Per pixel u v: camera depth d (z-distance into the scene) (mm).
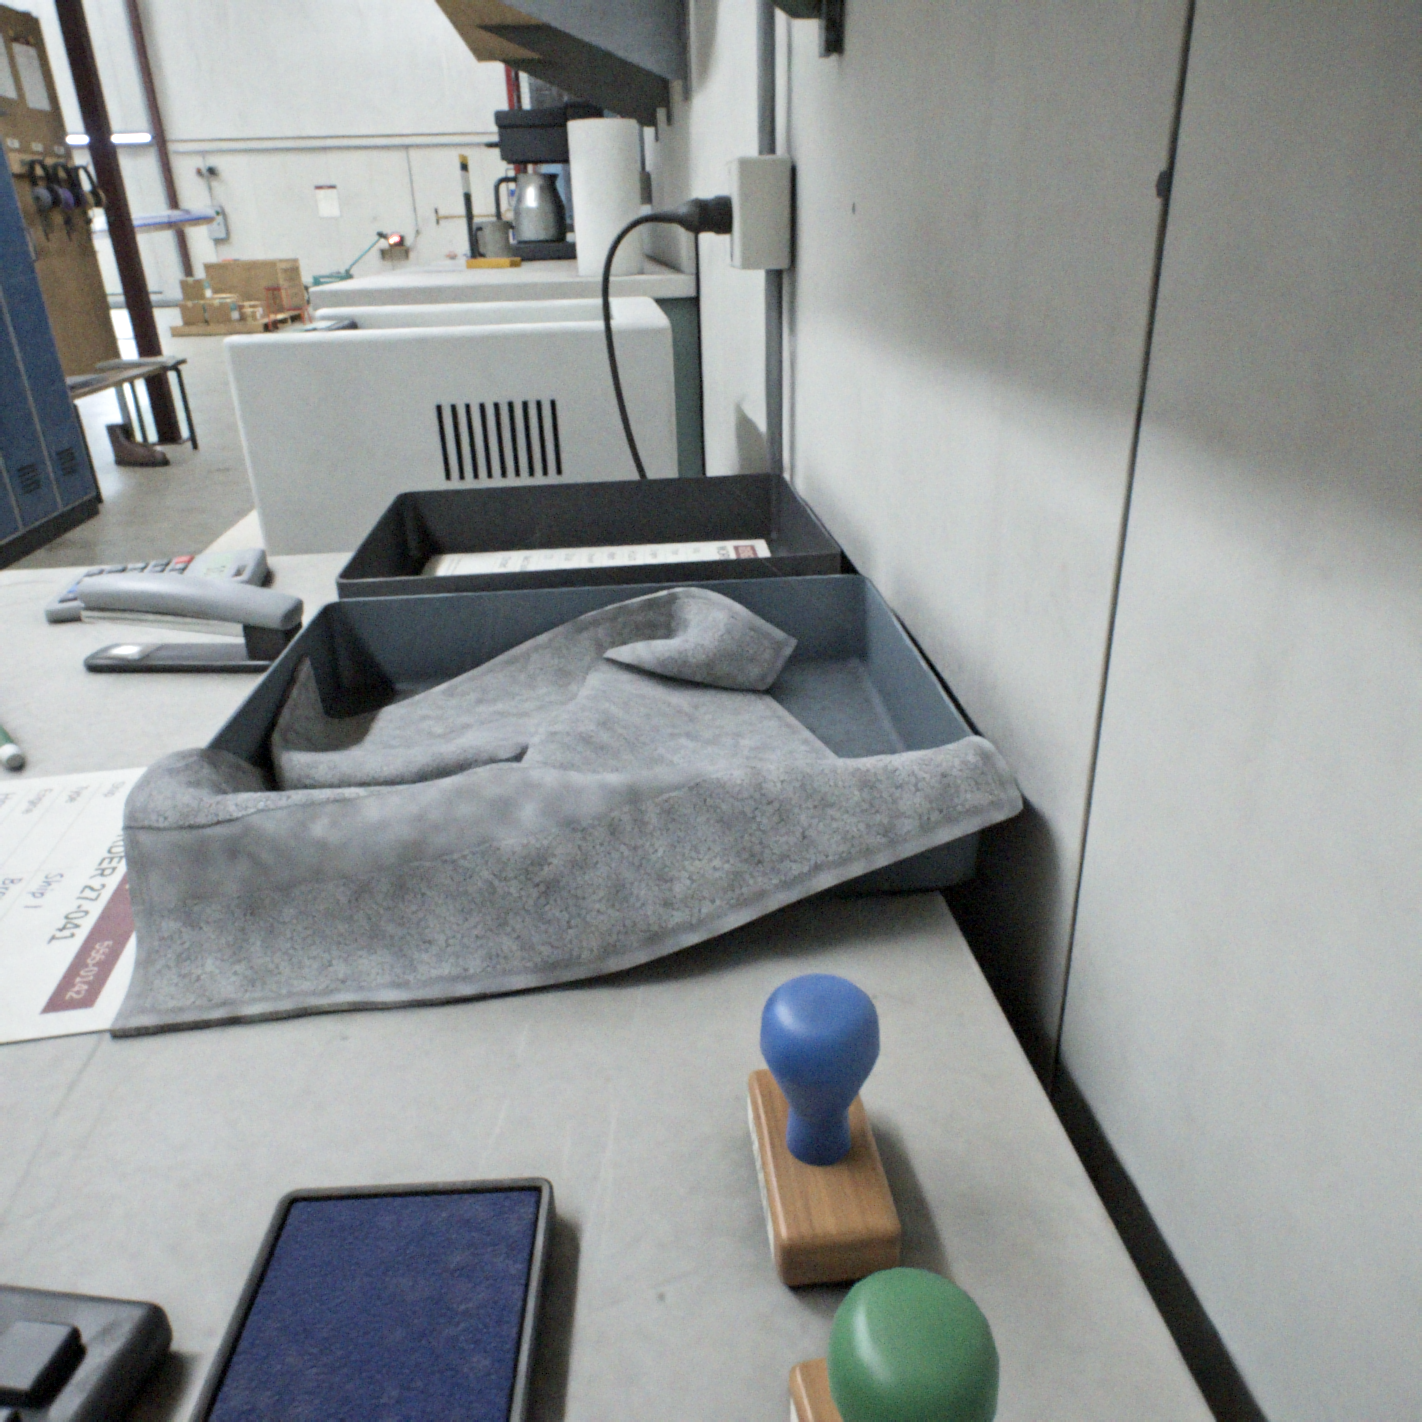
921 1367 187
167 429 5757
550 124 2646
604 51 2013
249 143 17049
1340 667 249
